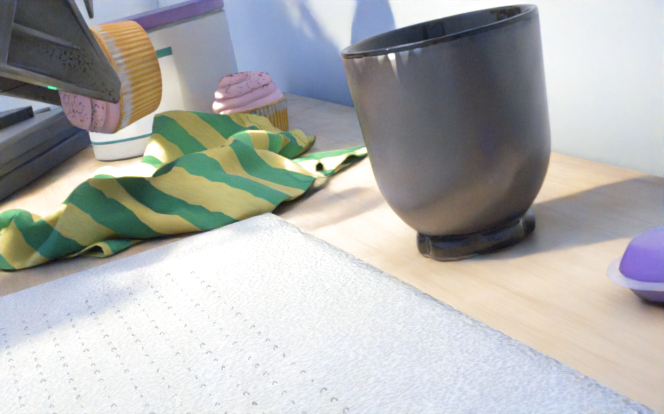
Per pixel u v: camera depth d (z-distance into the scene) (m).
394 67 0.490
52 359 0.510
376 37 0.557
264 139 0.787
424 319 0.440
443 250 0.521
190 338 0.492
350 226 0.628
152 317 0.536
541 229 0.535
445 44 0.481
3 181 1.022
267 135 0.791
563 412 0.333
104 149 1.083
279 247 0.598
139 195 0.730
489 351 0.393
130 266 0.637
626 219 0.518
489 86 0.488
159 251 0.655
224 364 0.450
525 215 0.528
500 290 0.468
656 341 0.379
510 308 0.445
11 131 1.063
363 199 0.682
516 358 0.381
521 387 0.358
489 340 0.403
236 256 0.602
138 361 0.479
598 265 0.467
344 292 0.497
